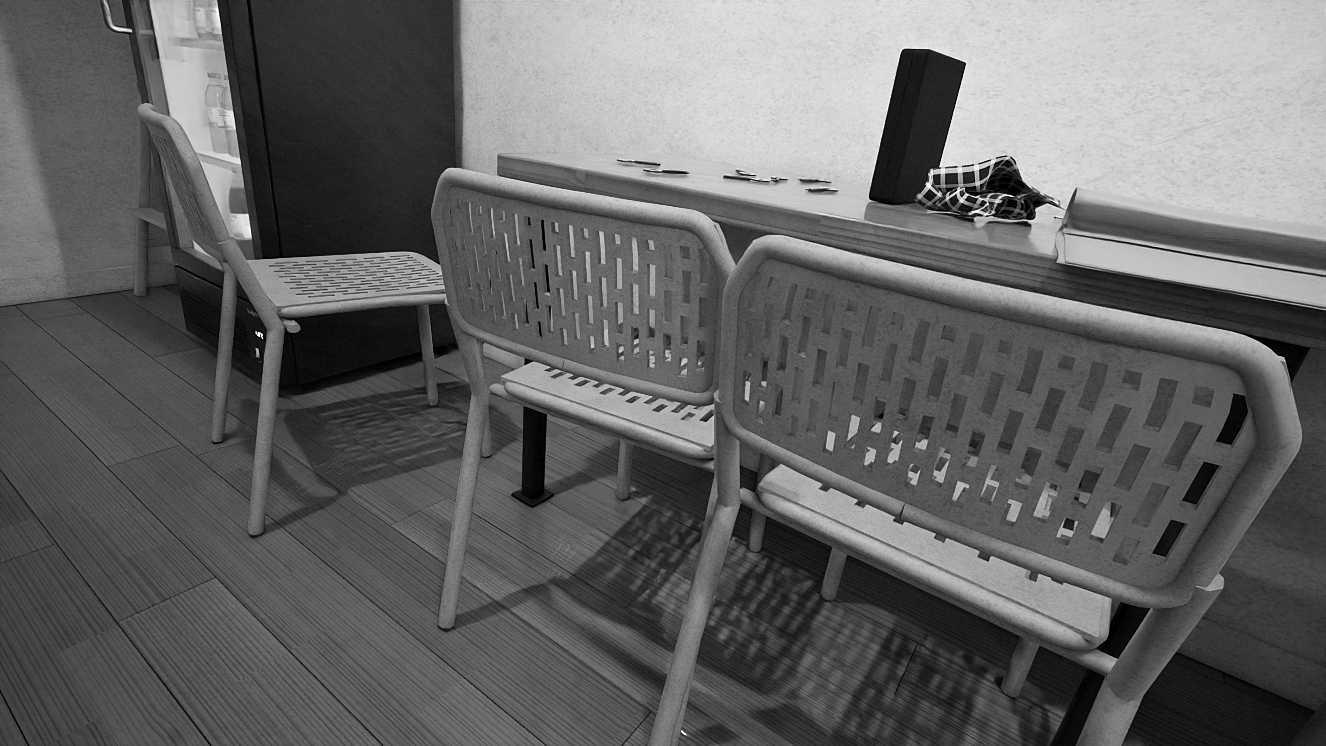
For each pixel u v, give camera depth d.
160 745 0.859
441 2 1.781
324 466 1.502
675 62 1.512
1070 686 1.115
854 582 1.311
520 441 1.701
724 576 1.288
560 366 0.803
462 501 1.028
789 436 0.631
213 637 1.027
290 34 1.504
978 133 1.192
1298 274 0.747
